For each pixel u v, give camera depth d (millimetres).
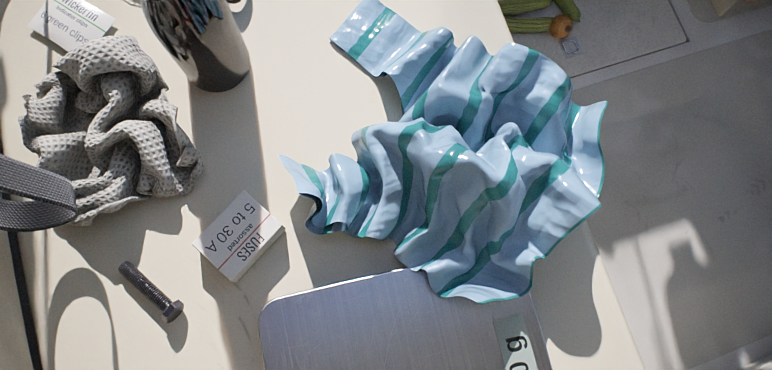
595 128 509
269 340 483
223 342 500
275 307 489
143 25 567
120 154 511
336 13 569
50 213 489
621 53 1487
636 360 496
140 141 495
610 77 1473
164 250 518
